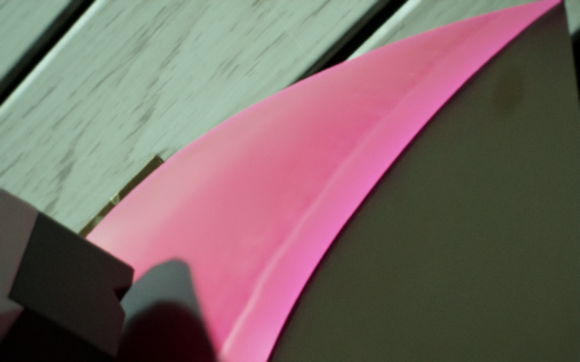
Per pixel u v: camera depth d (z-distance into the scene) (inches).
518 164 5.20
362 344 4.65
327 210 4.59
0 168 23.07
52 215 22.92
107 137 22.19
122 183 22.30
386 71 5.15
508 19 5.21
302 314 4.40
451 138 4.86
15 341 4.24
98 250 4.70
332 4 20.29
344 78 5.25
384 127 4.82
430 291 4.90
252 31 20.85
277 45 20.76
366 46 20.28
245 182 4.97
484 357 5.21
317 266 4.43
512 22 5.17
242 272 4.60
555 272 5.49
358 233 4.55
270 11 20.67
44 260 4.45
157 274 4.94
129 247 5.22
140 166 22.10
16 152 22.88
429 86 4.94
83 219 22.73
